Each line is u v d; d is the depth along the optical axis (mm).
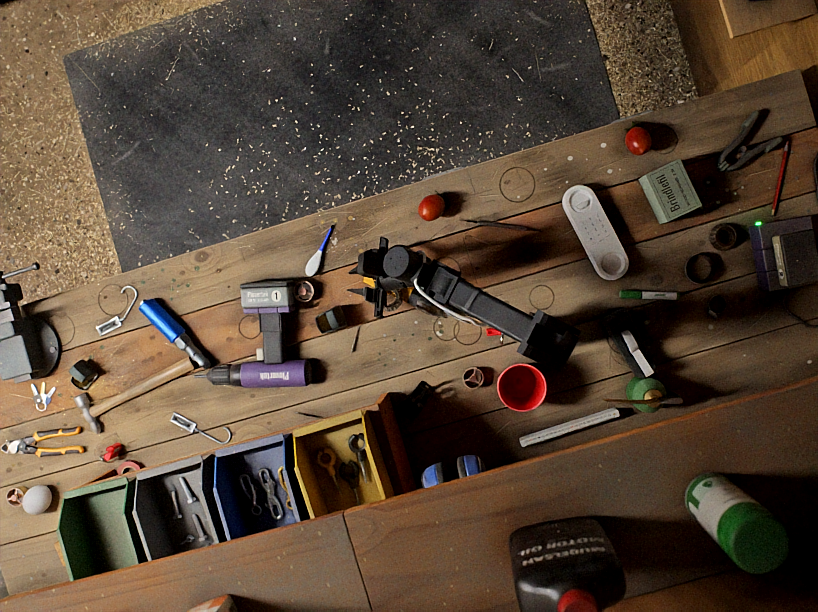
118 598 1033
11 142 2845
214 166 2794
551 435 1811
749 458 973
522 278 1840
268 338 1828
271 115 2775
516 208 1836
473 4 2717
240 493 1690
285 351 1851
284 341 1845
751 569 804
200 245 2806
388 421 1739
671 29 2673
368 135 2754
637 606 962
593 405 1837
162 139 2804
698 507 923
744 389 1813
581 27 2694
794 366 1803
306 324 1877
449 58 2728
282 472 1683
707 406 1820
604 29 2692
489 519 997
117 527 1712
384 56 2743
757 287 1804
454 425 1861
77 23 2816
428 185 1848
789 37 1902
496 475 995
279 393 1887
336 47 2753
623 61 2691
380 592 1009
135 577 1031
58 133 2832
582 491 988
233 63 2779
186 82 2792
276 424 1889
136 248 2822
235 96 2782
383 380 1872
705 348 1816
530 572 840
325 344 1876
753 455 972
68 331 1918
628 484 984
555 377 1841
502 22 2712
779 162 1792
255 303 1807
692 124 1803
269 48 2769
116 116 2813
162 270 1896
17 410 1933
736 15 1740
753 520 802
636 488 983
